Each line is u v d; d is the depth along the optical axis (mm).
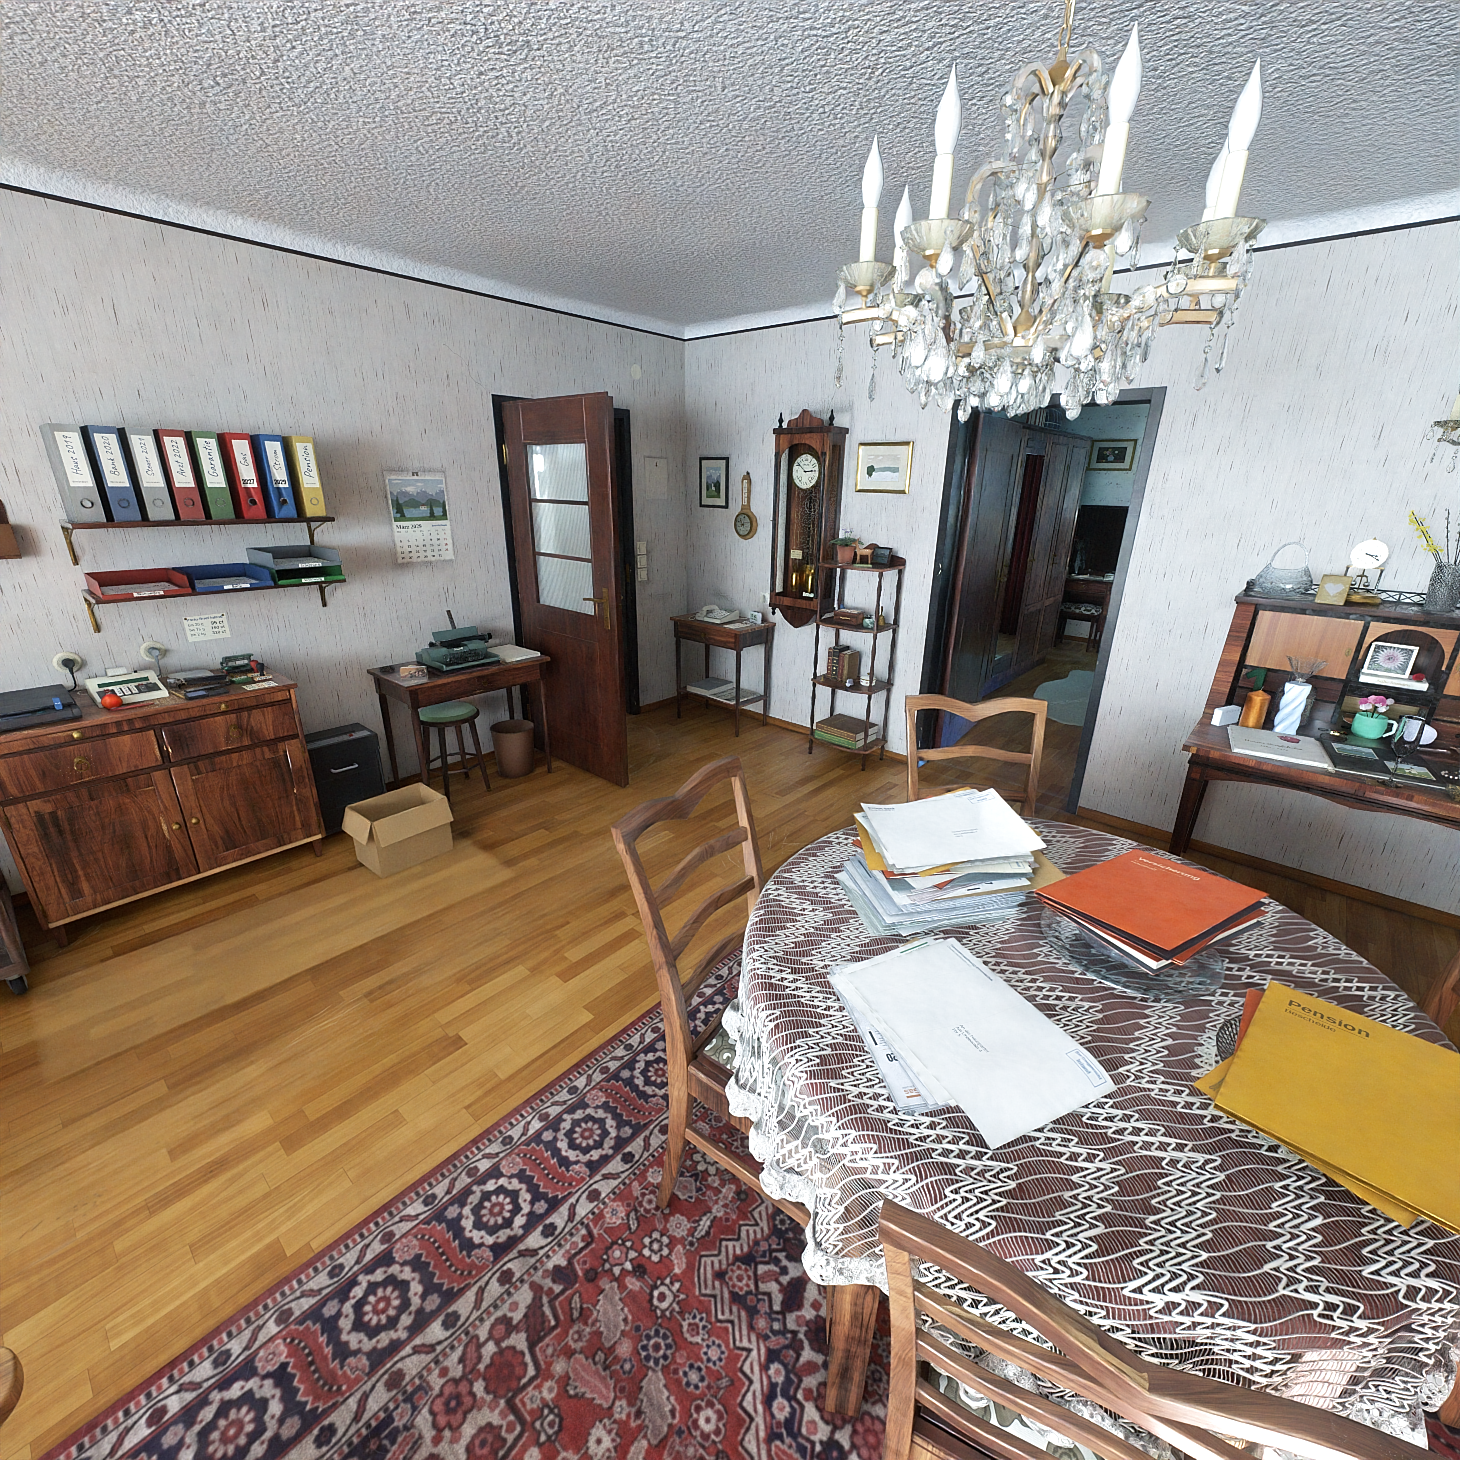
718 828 3370
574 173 2218
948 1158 893
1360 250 2423
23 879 2307
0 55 1639
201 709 2572
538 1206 1604
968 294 3294
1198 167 2095
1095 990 1199
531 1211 1593
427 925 2605
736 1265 1491
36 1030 2085
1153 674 3186
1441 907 2723
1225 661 2674
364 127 1948
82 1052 2010
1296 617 2587
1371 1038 998
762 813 3531
